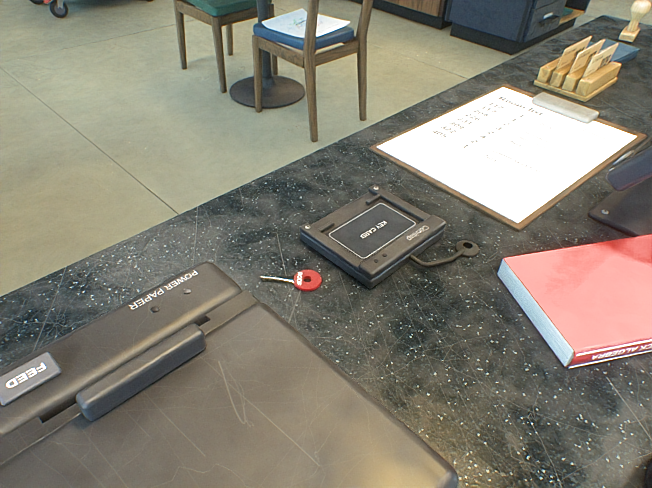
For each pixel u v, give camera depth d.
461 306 0.459
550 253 0.484
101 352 0.255
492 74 0.863
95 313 0.440
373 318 0.445
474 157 0.647
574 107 0.738
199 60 3.318
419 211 0.537
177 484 0.203
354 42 2.495
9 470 0.207
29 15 3.831
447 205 0.575
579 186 0.611
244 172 2.338
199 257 0.498
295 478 0.206
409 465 0.212
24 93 2.866
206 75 3.144
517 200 0.578
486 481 0.341
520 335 0.436
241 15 2.820
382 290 0.471
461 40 3.744
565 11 3.896
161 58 3.320
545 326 0.428
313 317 0.444
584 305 0.434
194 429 0.221
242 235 0.525
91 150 2.439
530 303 0.444
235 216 0.549
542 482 0.342
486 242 0.528
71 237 1.958
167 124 2.658
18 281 1.775
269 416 0.227
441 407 0.381
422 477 0.208
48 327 0.428
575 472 0.348
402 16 4.103
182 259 0.495
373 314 0.448
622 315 0.427
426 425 0.369
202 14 2.779
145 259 0.493
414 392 0.390
